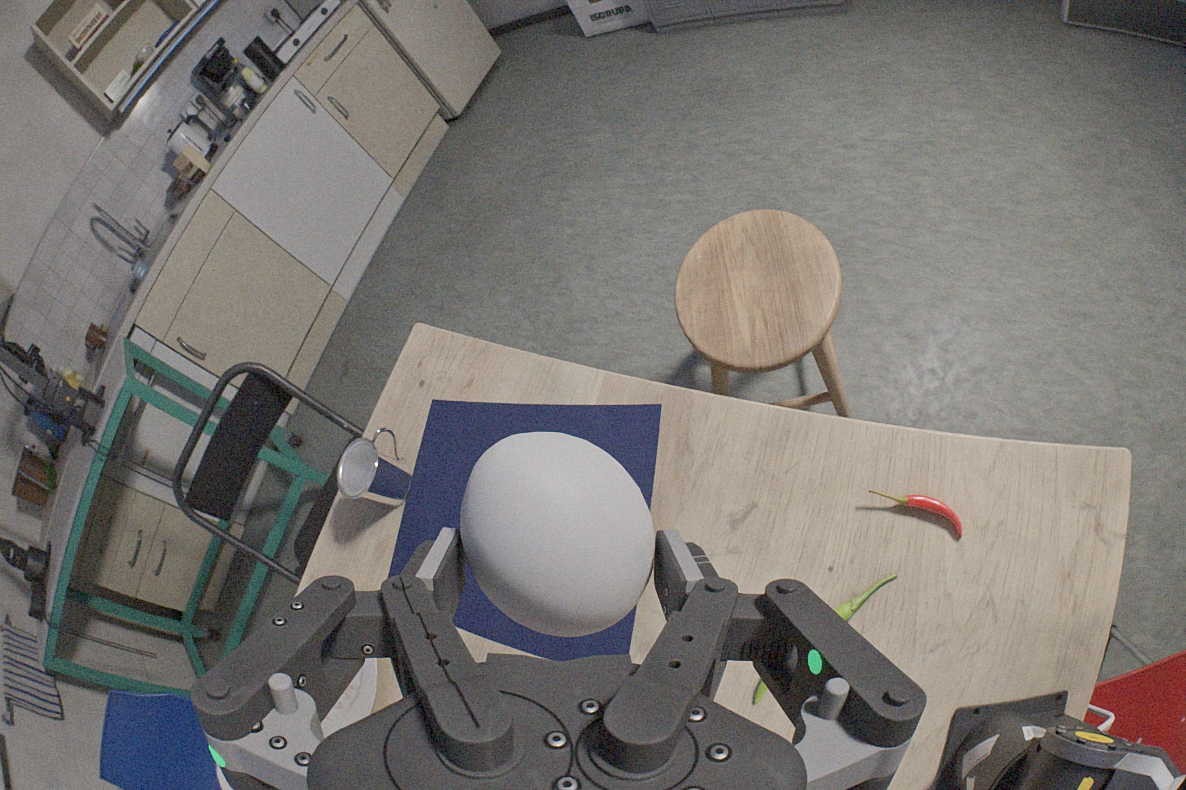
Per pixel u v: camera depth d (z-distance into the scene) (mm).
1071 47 911
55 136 1320
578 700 67
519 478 127
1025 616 157
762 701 230
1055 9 998
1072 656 113
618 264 1502
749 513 317
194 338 1549
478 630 360
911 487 260
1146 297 537
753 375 1096
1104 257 659
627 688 61
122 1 1375
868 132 1259
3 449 1074
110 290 1609
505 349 530
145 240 1750
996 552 196
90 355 1517
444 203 2220
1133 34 724
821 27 1598
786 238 754
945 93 1160
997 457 229
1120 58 758
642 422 404
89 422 882
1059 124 868
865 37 1454
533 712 63
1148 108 645
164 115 1766
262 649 67
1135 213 619
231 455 847
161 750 503
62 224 1390
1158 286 516
